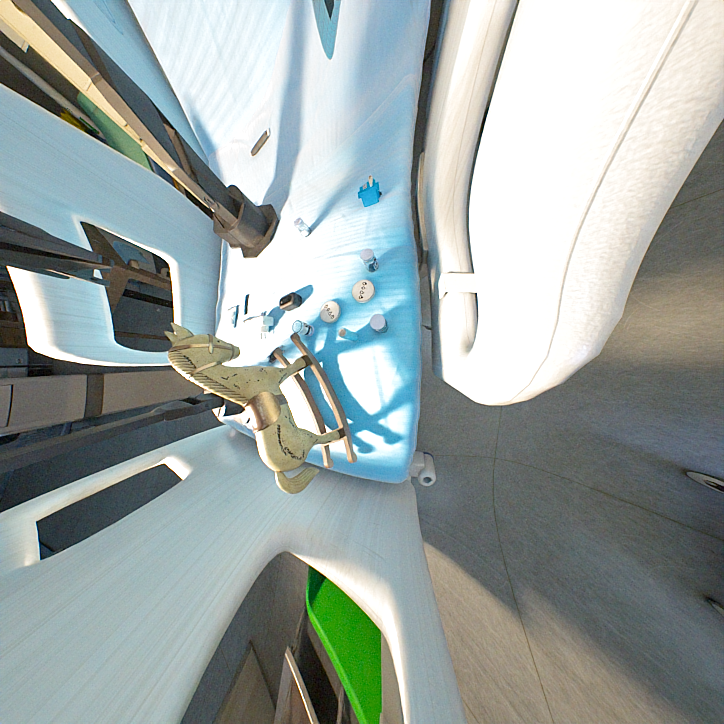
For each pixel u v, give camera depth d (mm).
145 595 210
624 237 57
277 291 411
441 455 822
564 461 636
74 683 187
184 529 251
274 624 1280
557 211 61
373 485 357
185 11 456
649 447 588
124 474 399
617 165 59
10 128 382
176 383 1309
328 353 355
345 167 344
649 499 597
